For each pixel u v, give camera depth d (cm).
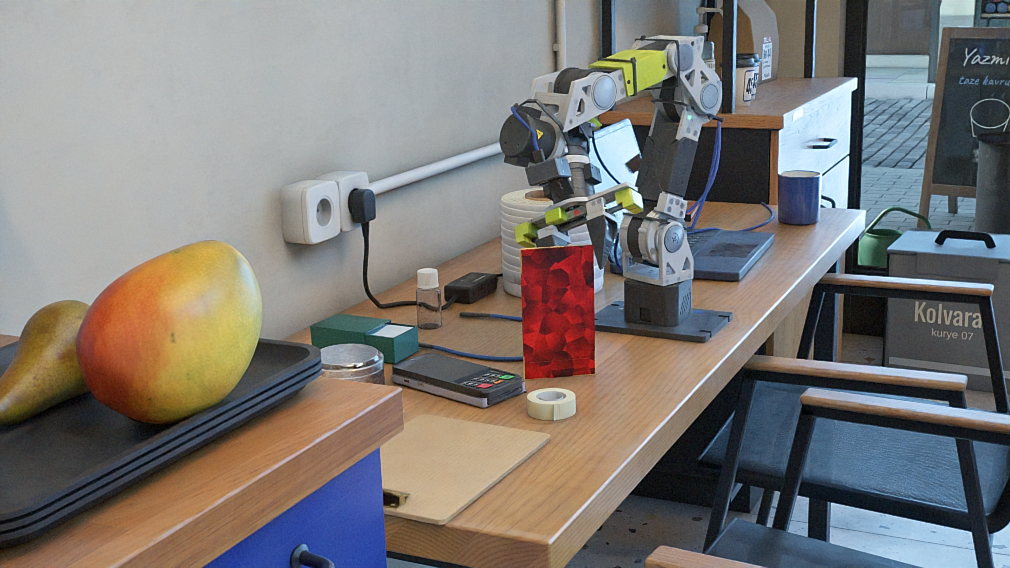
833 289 235.8
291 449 92.4
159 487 86.3
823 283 235.4
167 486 86.5
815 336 251.9
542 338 153.0
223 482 86.8
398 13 196.3
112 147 141.8
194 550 81.9
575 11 261.0
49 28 132.0
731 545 172.2
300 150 175.2
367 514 106.7
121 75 142.2
